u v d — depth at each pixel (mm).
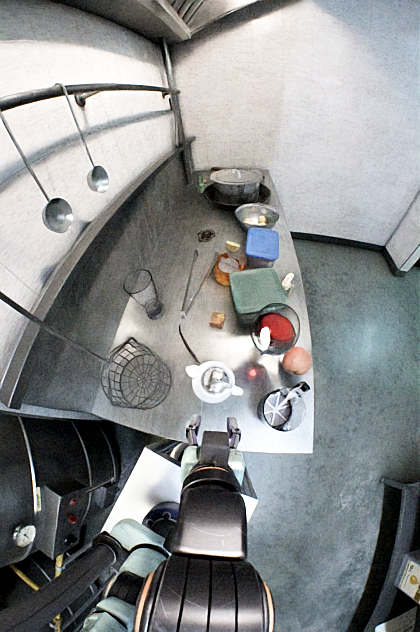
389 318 1205
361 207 1290
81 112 310
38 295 327
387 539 365
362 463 731
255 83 716
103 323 545
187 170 1116
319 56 438
